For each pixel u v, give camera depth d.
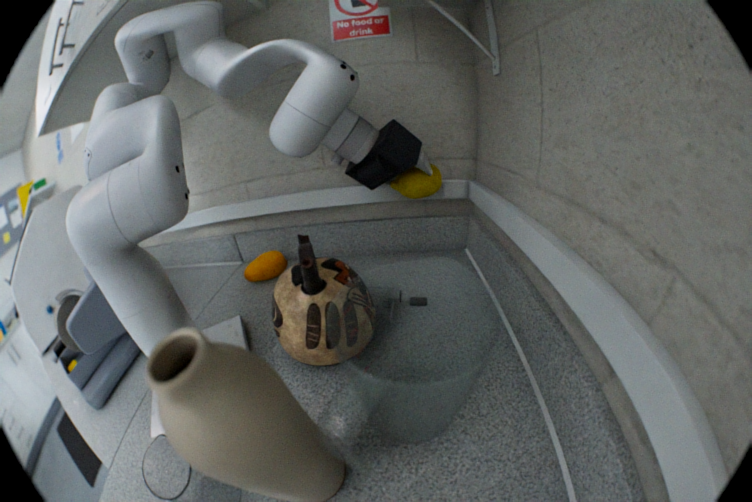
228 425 0.075
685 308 0.064
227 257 0.617
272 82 0.403
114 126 0.126
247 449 0.076
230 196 0.542
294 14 0.316
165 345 0.085
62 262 0.317
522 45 0.203
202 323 0.401
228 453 0.069
